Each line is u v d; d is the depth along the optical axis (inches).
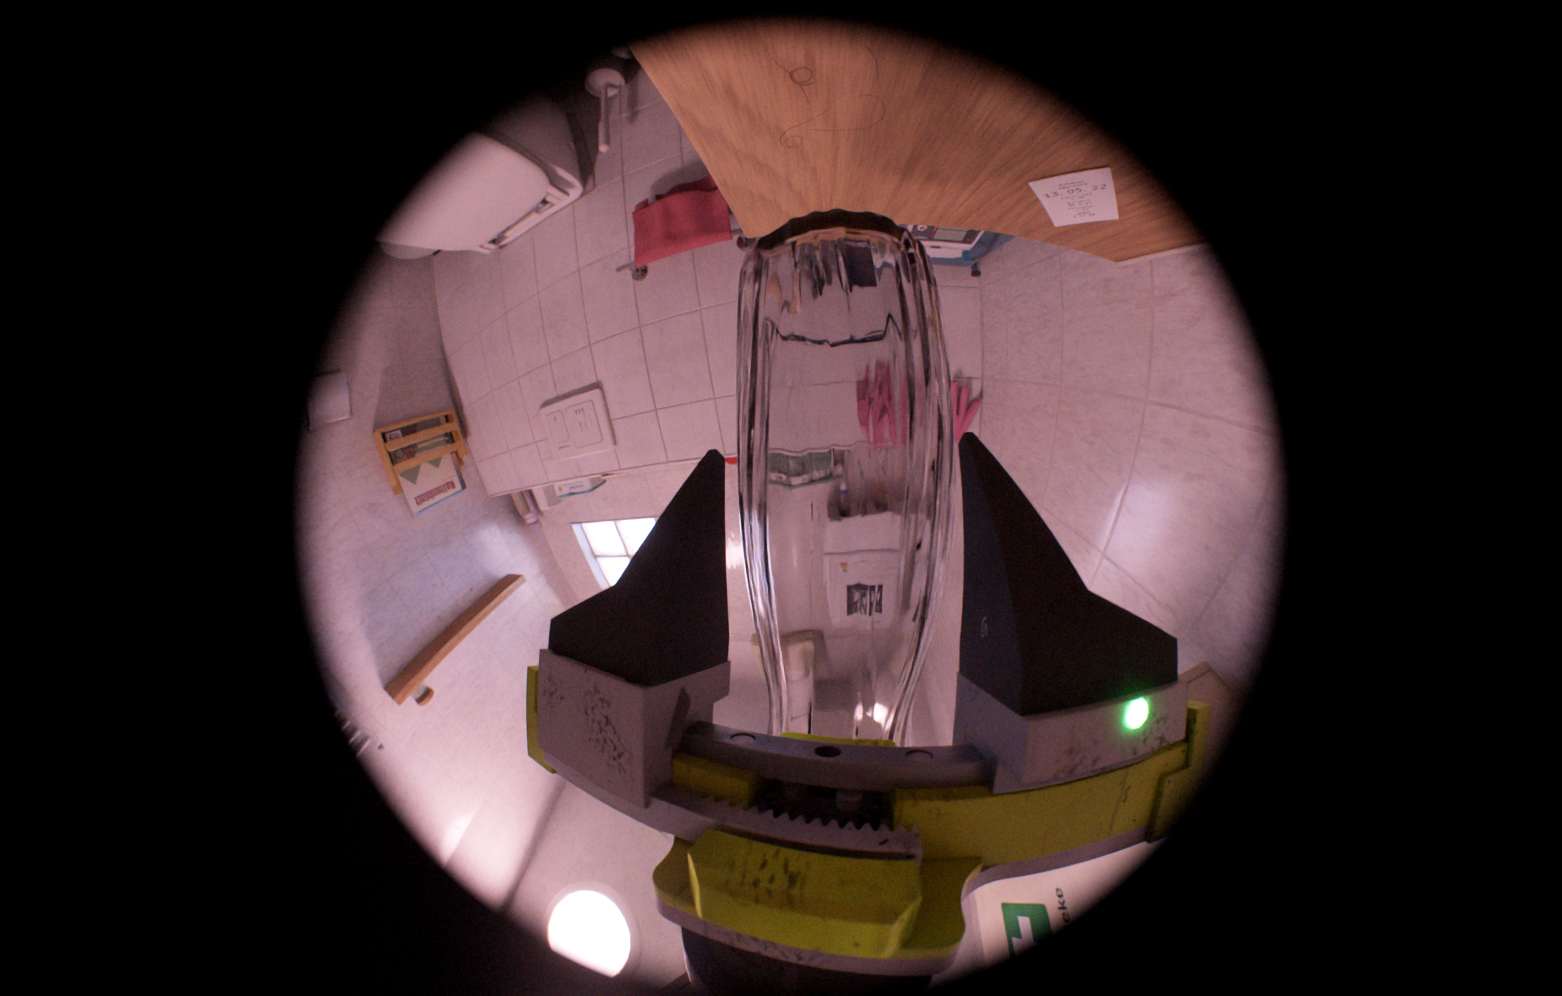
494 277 18.52
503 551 33.88
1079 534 12.45
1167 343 5.41
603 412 24.85
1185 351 4.73
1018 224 5.96
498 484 30.47
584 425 25.50
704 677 2.67
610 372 23.59
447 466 24.47
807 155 4.06
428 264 15.72
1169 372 5.71
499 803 20.38
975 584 2.34
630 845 25.89
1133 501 8.62
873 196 5.78
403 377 17.25
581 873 20.01
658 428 25.81
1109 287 7.19
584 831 26.34
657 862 24.16
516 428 26.65
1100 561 10.80
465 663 24.16
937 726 34.30
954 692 29.57
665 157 14.28
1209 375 4.03
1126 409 8.37
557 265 18.67
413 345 17.57
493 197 9.33
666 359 22.93
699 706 2.51
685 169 14.99
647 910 17.35
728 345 22.19
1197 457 5.18
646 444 26.59
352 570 12.04
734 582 42.28
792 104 2.54
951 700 30.17
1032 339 13.95
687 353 22.64
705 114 2.55
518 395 24.84
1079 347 10.35
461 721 20.71
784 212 6.60
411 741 13.22
